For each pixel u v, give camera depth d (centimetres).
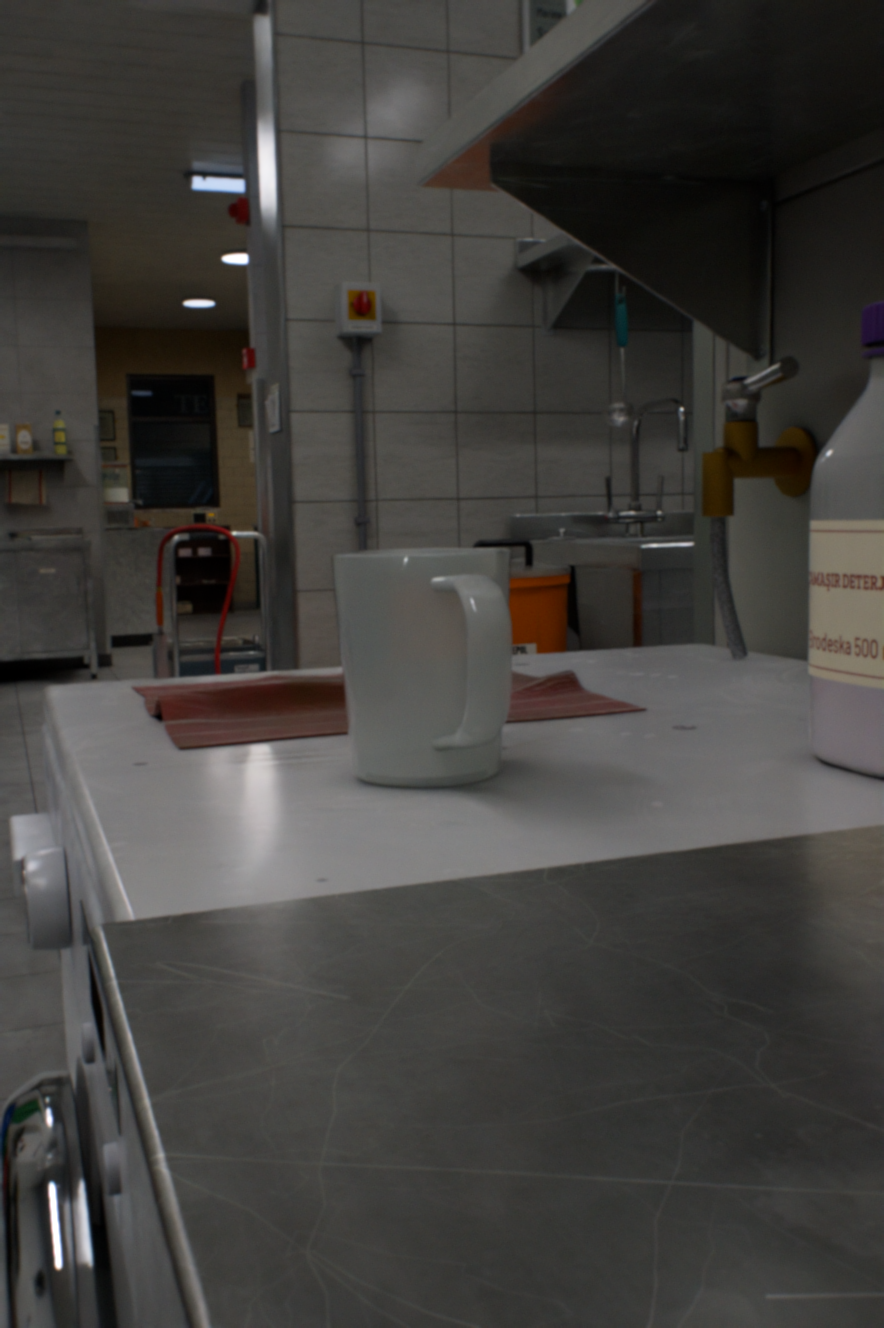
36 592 764.7
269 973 26.5
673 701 76.8
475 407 294.8
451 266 289.3
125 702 82.1
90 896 48.5
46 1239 56.8
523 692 80.3
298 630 286.0
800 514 97.3
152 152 666.4
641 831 46.1
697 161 92.8
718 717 70.6
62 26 494.3
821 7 64.6
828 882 31.9
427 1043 22.8
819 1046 22.3
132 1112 21.0
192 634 1069.4
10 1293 55.7
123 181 721.8
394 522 291.0
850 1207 17.2
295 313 278.5
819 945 27.4
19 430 796.3
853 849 34.9
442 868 41.9
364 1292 15.6
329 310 280.9
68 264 813.3
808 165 93.8
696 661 96.5
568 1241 16.5
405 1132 19.6
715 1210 17.2
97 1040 47.3
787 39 68.9
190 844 45.8
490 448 297.1
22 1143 62.9
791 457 95.7
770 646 102.2
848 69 73.9
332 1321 15.0
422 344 288.9
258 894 39.5
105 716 76.4
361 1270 16.0
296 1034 23.4
